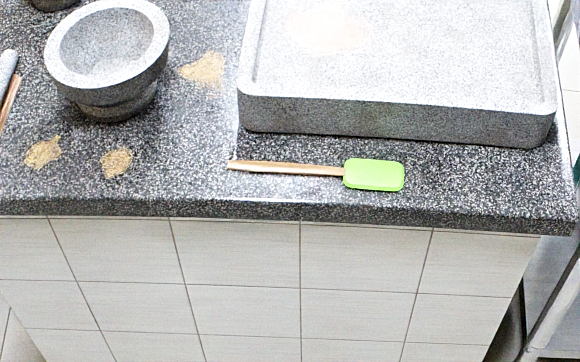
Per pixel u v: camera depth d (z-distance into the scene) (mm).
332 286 1387
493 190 1169
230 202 1095
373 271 1347
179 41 1196
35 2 1172
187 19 1218
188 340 1557
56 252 1231
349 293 1413
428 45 1172
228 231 1215
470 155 1189
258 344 1586
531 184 1185
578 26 1260
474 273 1366
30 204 1054
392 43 1162
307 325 1519
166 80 1160
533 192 1180
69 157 1077
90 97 1017
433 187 1154
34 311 1412
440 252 1301
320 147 1151
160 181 1085
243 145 1131
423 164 1168
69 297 1372
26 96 1110
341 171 1131
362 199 1126
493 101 1129
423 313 1493
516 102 1136
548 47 1196
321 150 1149
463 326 1548
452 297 1441
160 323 1484
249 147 1132
